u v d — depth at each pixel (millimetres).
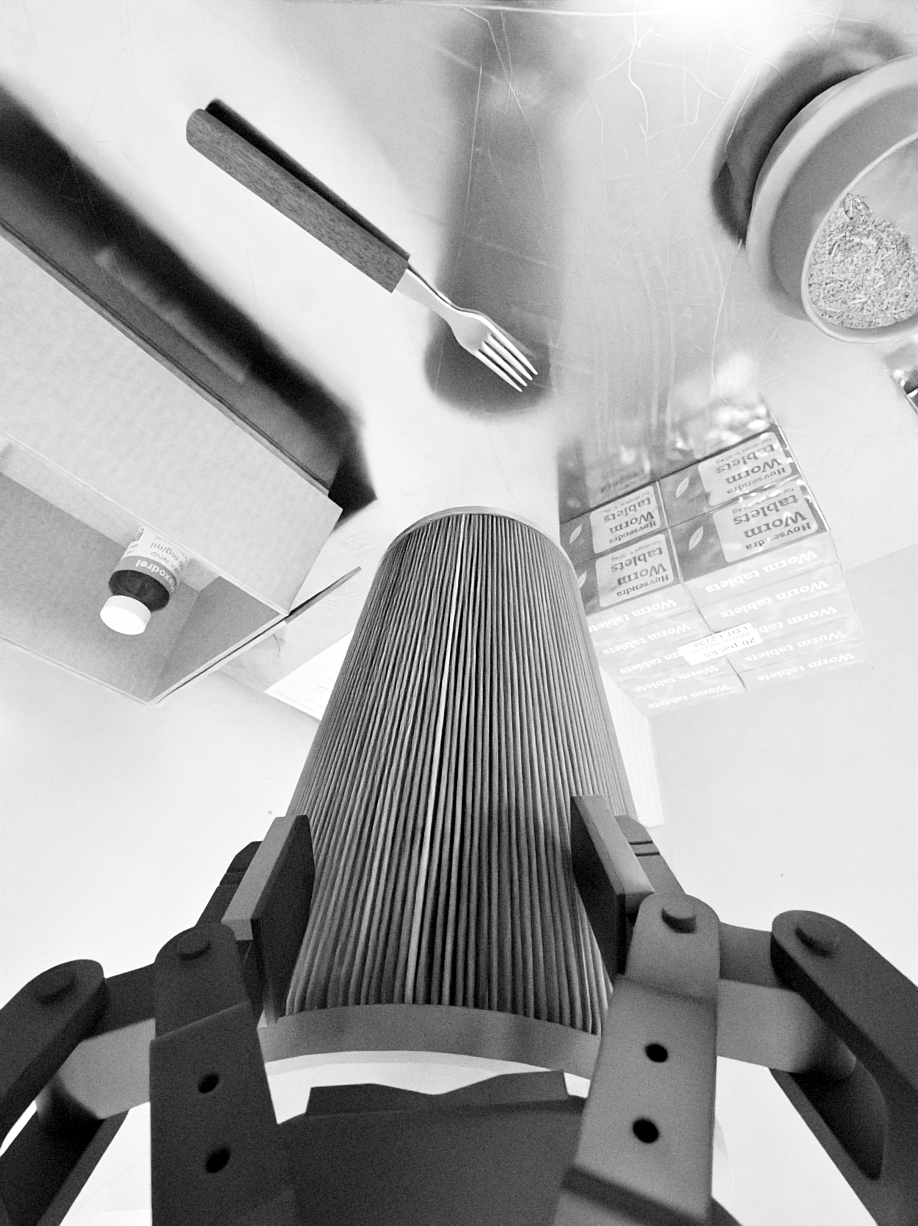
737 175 296
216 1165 60
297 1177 62
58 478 481
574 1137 64
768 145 286
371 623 253
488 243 329
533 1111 67
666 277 334
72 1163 82
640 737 1433
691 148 290
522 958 120
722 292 338
